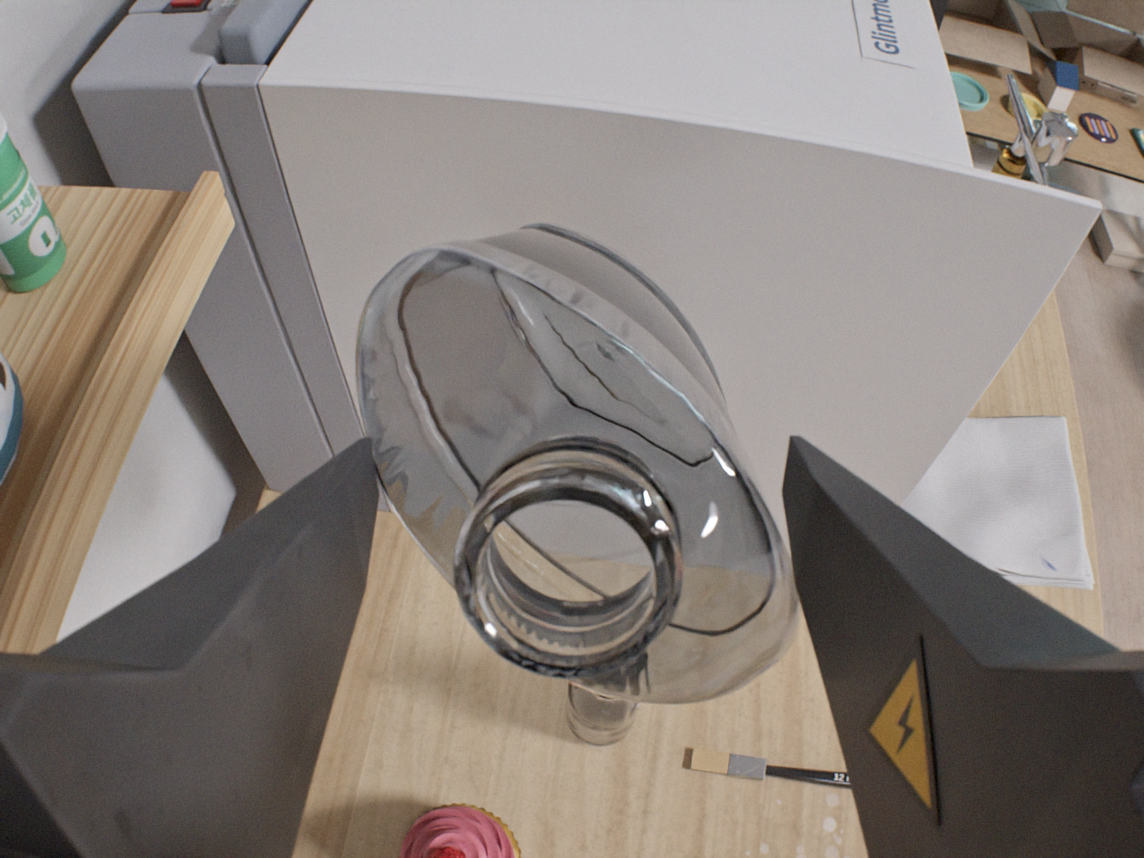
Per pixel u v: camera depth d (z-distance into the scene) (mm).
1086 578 527
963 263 289
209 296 386
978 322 312
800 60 282
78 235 272
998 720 68
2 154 218
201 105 287
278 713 94
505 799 466
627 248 317
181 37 293
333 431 477
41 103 313
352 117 283
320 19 294
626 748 481
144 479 462
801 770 465
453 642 514
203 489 540
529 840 454
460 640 514
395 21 292
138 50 290
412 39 286
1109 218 1681
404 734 484
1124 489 1396
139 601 84
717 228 300
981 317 310
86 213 277
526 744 482
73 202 280
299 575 99
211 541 561
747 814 460
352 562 115
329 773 471
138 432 449
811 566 112
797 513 119
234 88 277
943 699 78
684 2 300
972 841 71
